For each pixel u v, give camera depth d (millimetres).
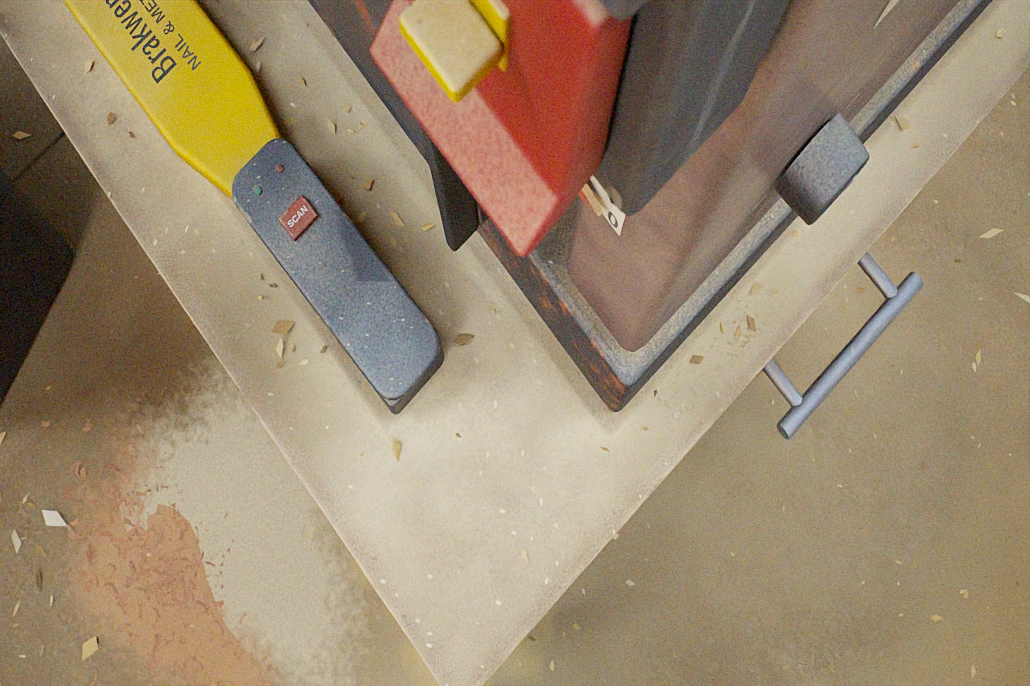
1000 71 642
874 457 1330
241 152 605
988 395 1348
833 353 1353
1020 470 1330
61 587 1278
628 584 1292
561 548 582
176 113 609
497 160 247
